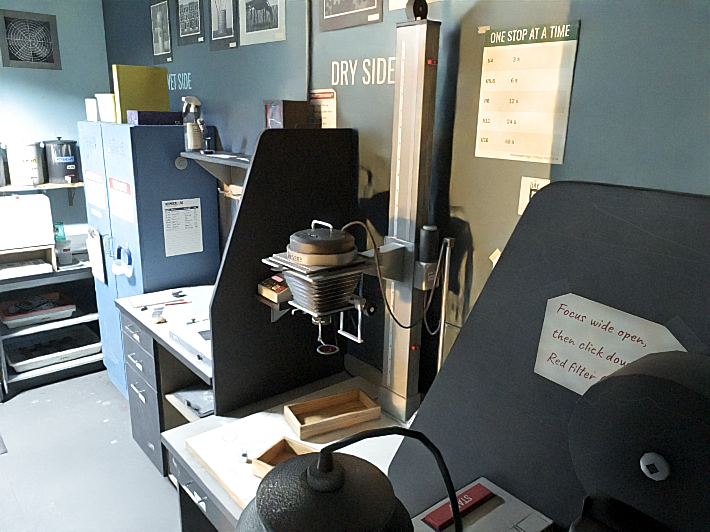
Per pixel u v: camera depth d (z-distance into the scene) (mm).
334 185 2134
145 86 2937
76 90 4030
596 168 1429
